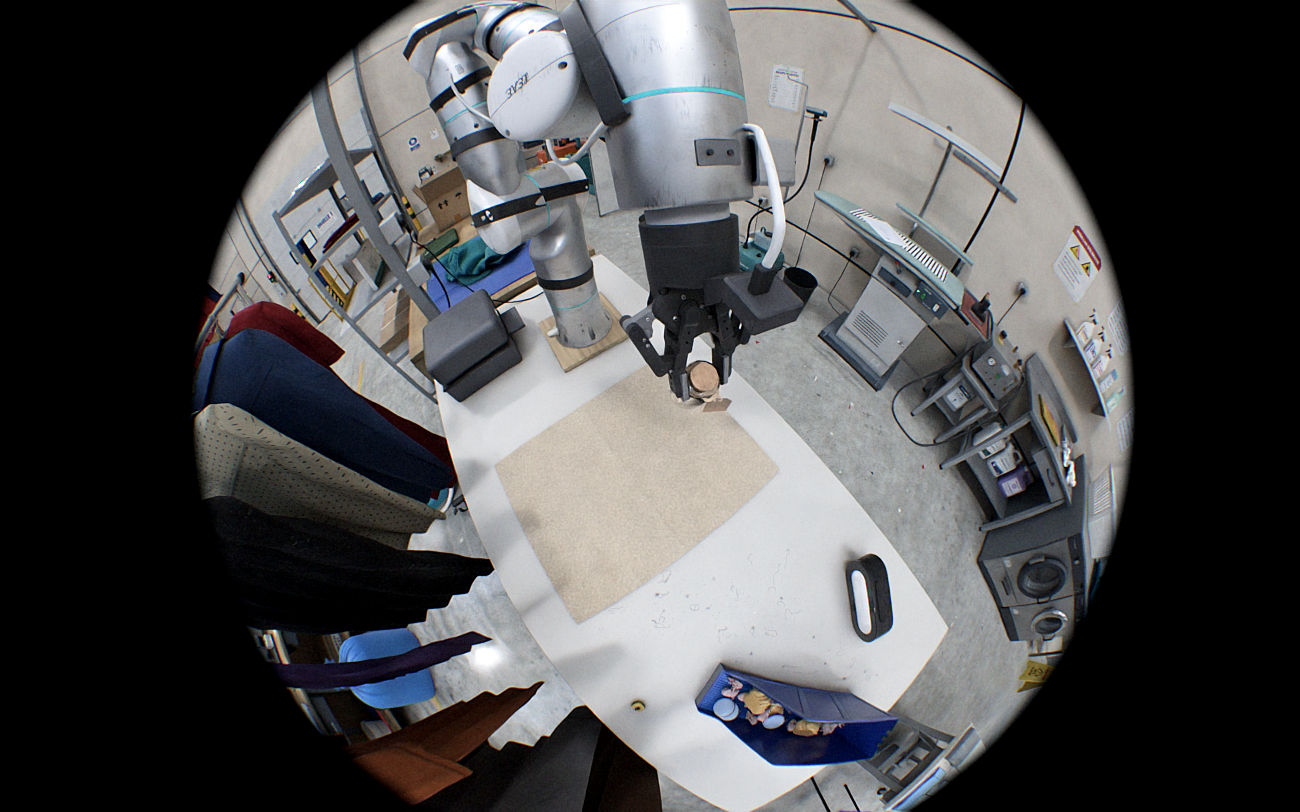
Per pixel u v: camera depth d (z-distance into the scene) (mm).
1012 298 706
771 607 413
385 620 283
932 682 605
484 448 574
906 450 1436
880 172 1074
